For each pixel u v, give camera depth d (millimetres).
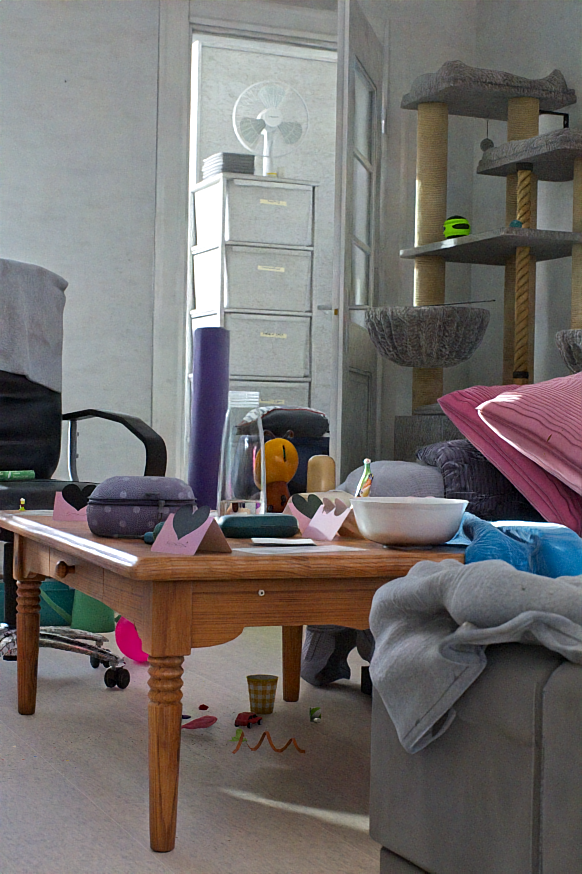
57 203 5070
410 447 4953
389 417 5563
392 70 5557
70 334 5092
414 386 4995
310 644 3656
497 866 1553
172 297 5223
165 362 5213
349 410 4978
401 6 5583
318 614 2305
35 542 3106
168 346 5218
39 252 5046
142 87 5185
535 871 1486
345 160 4778
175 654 2214
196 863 2173
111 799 2537
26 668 3255
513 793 1527
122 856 2201
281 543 2433
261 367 6188
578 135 4478
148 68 5193
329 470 3147
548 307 5210
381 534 2393
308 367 6759
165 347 5212
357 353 5071
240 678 3803
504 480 3402
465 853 1604
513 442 3117
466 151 5698
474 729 1595
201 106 6544
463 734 1618
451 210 5675
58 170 5070
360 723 3245
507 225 4900
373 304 5404
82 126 5102
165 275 5210
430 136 4966
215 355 5831
